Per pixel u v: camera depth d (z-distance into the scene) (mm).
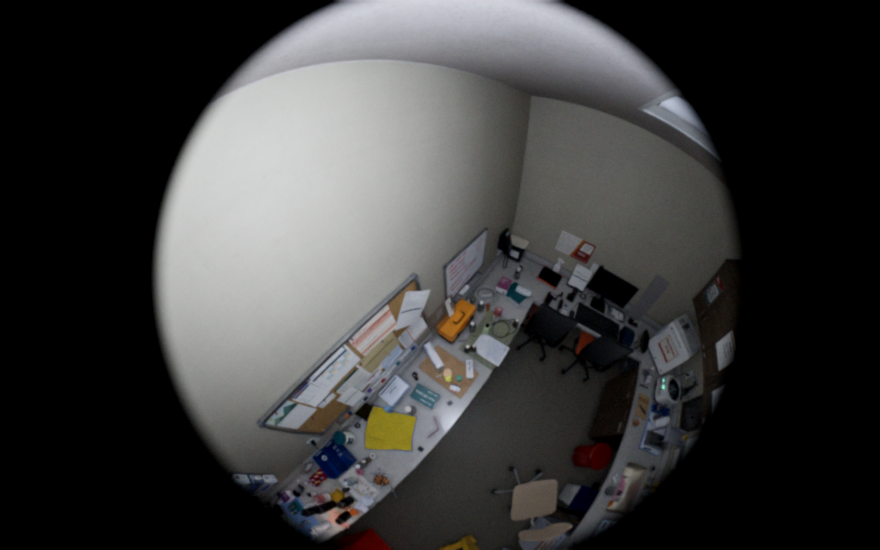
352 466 939
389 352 1217
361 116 441
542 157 1544
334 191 517
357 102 400
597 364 1688
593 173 1313
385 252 838
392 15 118
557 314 1635
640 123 637
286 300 519
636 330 1588
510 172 1548
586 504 732
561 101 1058
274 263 441
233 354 363
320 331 696
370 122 477
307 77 240
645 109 352
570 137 1242
